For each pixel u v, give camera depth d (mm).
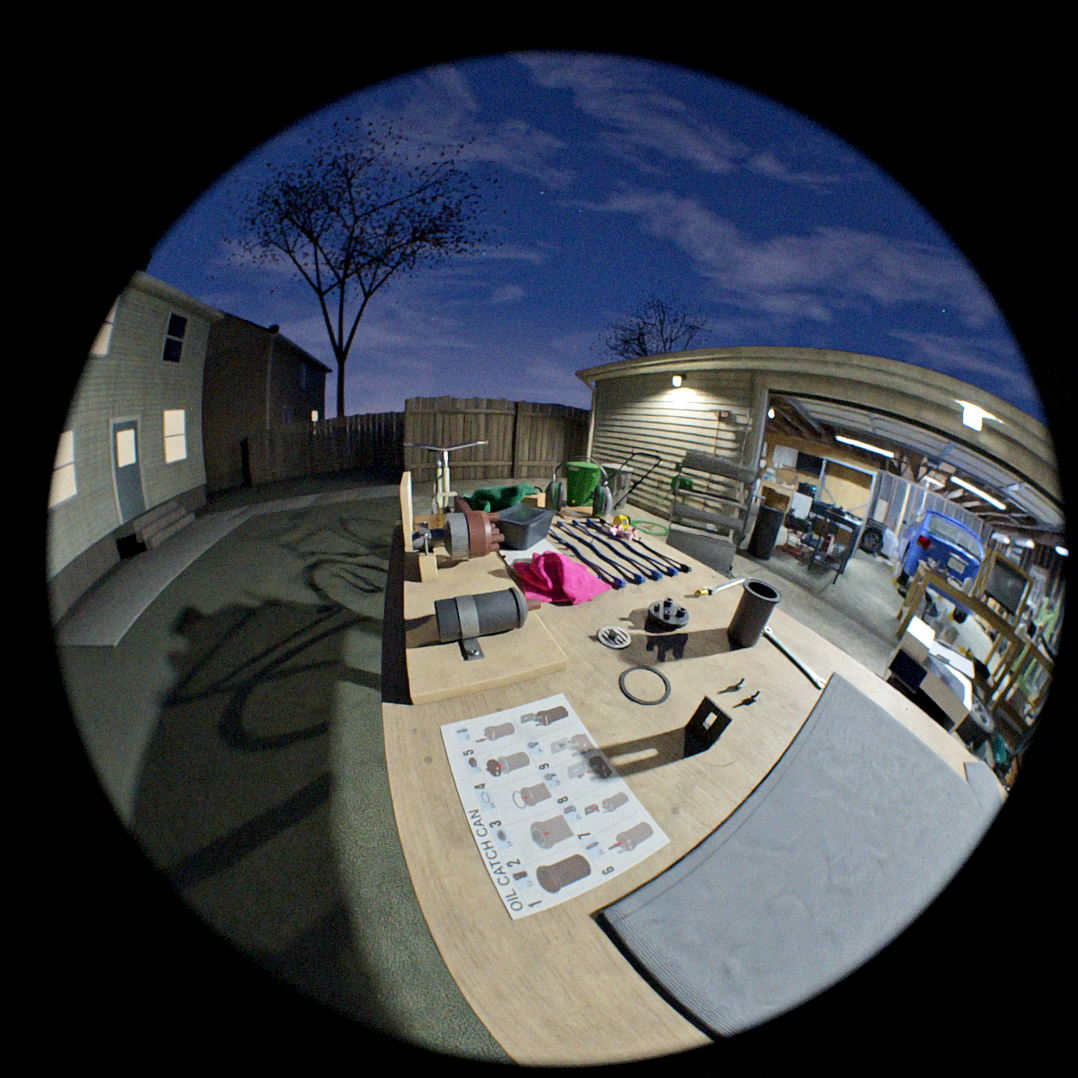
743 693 320
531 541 702
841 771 166
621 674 360
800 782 176
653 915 91
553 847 157
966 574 1048
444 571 535
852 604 2137
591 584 557
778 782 185
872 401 1310
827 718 246
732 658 388
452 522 491
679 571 673
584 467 3948
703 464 2139
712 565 2410
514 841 160
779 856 109
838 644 1535
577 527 909
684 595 566
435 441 5326
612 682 346
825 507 3206
